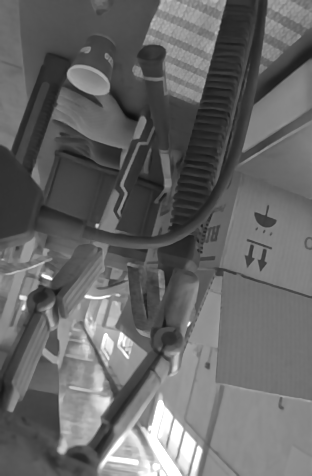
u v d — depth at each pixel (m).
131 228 0.928
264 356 0.455
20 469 0.090
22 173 0.120
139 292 0.211
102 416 0.112
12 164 0.120
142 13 0.394
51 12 0.423
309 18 0.328
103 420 0.112
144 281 0.211
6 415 0.105
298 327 0.492
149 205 0.939
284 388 0.449
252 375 0.439
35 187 0.121
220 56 0.289
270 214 0.515
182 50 0.436
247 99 0.153
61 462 0.093
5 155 0.119
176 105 0.569
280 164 0.432
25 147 0.498
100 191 0.913
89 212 0.901
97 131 0.625
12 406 0.121
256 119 0.465
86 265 0.165
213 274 0.483
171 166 0.652
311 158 0.397
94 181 0.911
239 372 0.434
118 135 0.631
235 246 0.494
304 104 0.359
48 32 0.466
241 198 0.502
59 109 0.641
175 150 0.722
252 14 0.293
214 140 0.274
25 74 0.592
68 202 0.889
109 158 0.741
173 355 0.132
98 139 0.649
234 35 0.288
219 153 0.278
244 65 0.297
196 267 0.279
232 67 0.282
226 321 0.453
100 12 0.359
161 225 0.820
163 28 0.406
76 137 0.761
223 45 0.288
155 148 0.749
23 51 0.524
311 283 0.529
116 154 0.734
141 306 0.219
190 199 0.266
